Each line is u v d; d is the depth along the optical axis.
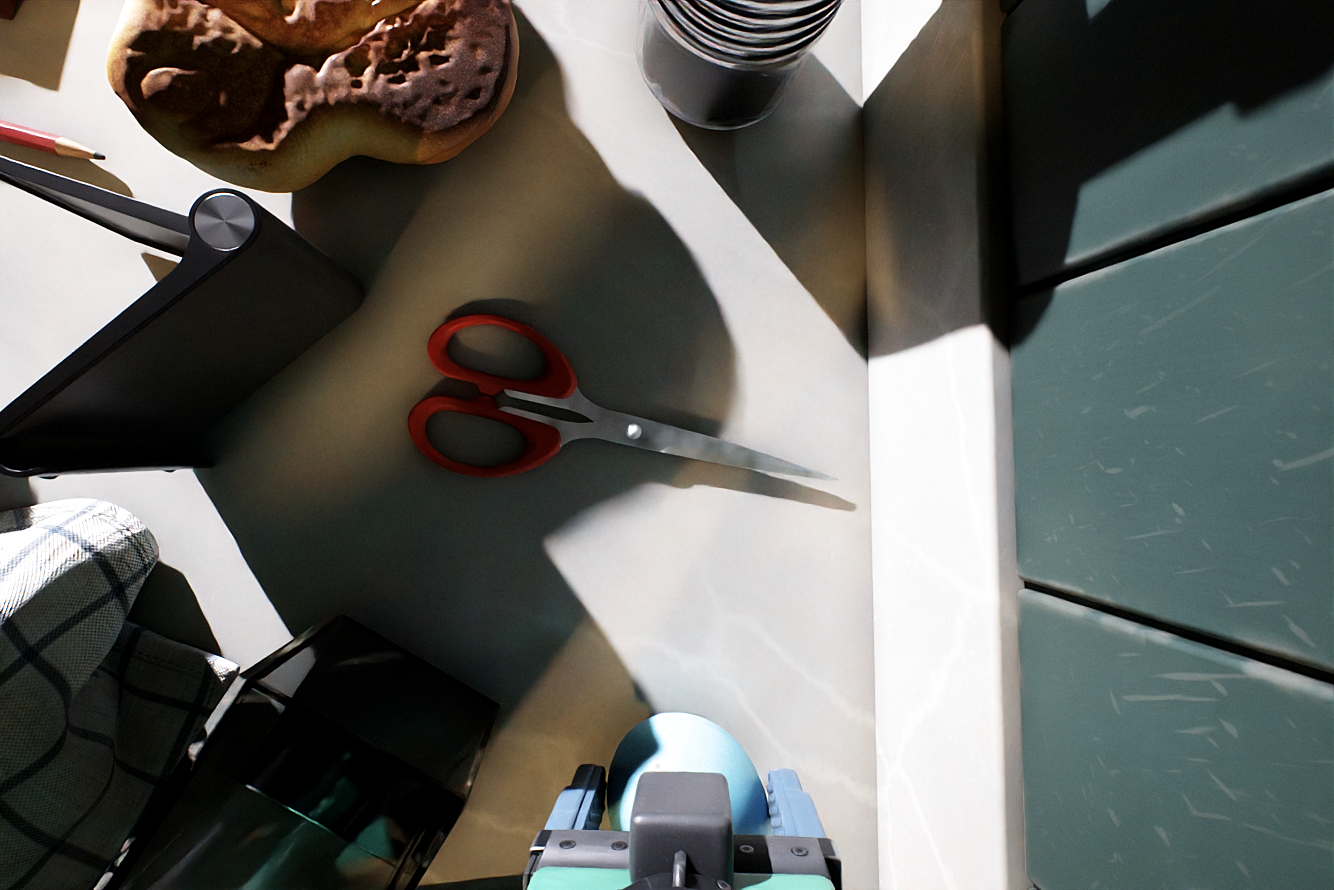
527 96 0.286
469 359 0.278
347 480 0.270
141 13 0.218
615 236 0.288
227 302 0.201
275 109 0.232
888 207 0.277
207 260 0.185
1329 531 0.119
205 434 0.265
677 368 0.289
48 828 0.216
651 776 0.181
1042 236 0.193
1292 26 0.125
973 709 0.217
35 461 0.184
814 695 0.290
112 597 0.239
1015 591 0.208
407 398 0.275
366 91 0.236
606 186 0.289
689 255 0.292
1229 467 0.137
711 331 0.292
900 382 0.267
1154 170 0.155
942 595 0.236
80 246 0.262
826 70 0.303
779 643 0.289
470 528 0.275
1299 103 0.124
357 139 0.244
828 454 0.296
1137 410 0.160
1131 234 0.162
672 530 0.286
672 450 0.283
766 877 0.162
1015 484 0.206
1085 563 0.177
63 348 0.260
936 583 0.240
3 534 0.231
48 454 0.191
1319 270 0.120
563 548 0.280
